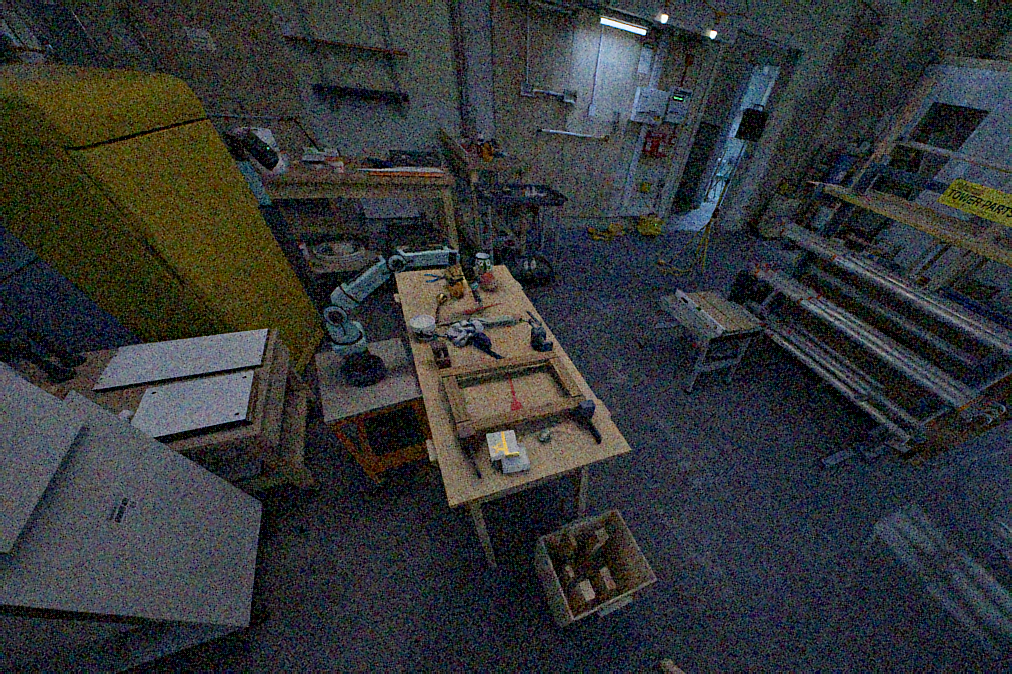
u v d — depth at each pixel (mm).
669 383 2411
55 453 630
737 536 1671
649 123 3619
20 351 988
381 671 1132
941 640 1456
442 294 1378
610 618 1347
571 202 4017
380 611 1250
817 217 5232
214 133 1383
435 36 2505
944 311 1415
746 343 2230
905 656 1391
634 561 1175
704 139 5413
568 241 3990
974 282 5158
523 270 2982
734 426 2208
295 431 1484
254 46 2191
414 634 1218
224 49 2149
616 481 1790
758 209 5282
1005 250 1313
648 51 3085
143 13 1917
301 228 2933
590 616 1343
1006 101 3835
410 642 1200
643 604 1400
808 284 2501
